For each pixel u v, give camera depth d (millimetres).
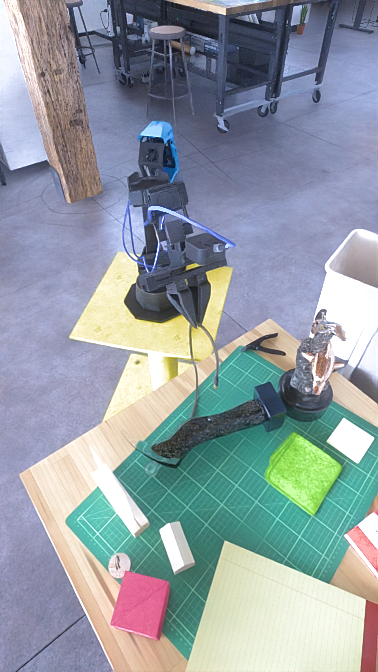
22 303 2263
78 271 2450
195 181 3198
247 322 2150
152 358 1432
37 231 2743
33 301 2273
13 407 1806
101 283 1317
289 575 696
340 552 726
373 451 856
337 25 6831
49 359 1990
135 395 1829
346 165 3364
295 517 767
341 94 4530
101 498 794
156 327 1182
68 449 867
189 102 4395
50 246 2625
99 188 3046
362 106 4275
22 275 2428
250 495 796
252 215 2858
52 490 808
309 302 2251
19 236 2704
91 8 6199
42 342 2065
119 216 2862
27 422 1754
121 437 885
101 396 1842
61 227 2773
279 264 2481
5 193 3093
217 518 767
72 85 2493
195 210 2908
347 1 8287
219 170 3321
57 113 2535
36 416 1774
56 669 1196
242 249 2588
